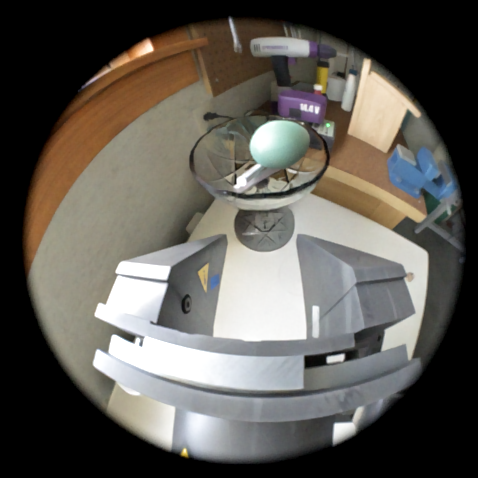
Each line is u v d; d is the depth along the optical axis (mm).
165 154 286
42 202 98
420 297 203
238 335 246
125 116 160
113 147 181
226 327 254
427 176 188
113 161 193
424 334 667
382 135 281
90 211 187
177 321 53
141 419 169
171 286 51
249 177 169
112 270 264
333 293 58
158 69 150
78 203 162
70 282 173
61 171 111
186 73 197
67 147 105
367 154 314
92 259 214
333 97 461
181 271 59
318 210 321
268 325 247
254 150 167
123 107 148
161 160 284
